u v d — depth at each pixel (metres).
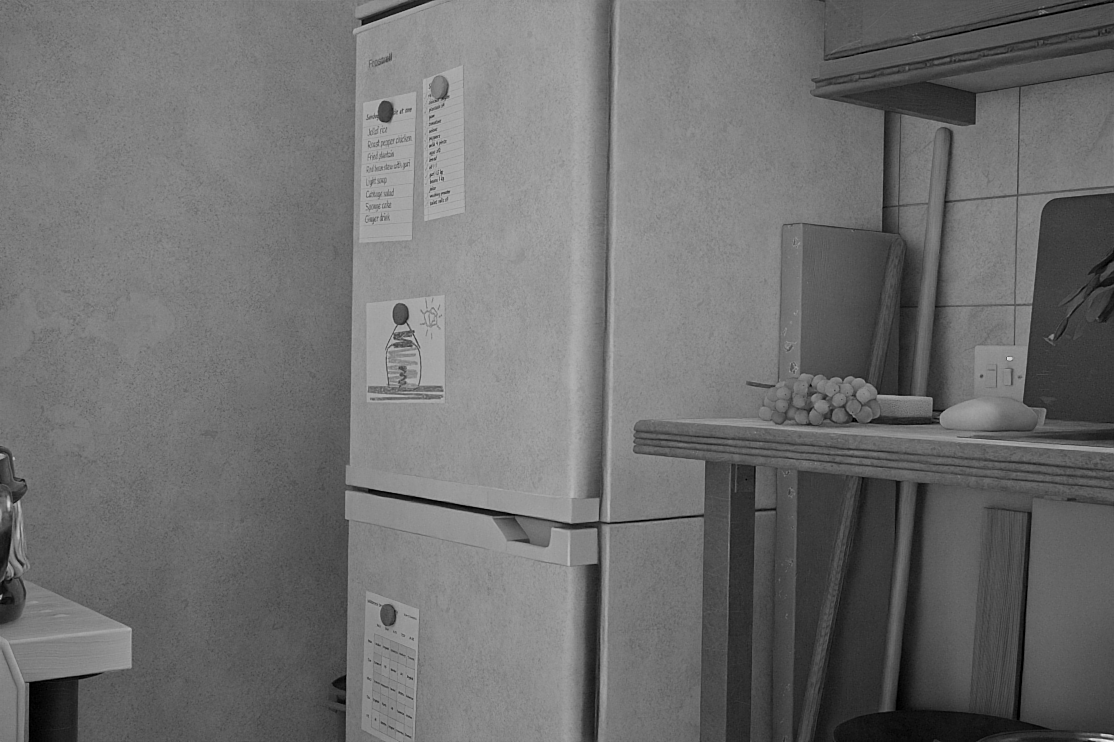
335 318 2.337
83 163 2.061
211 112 2.187
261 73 2.240
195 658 2.191
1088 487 1.134
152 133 2.127
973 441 1.257
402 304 1.928
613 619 1.686
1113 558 1.770
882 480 1.946
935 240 1.941
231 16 2.205
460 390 1.827
